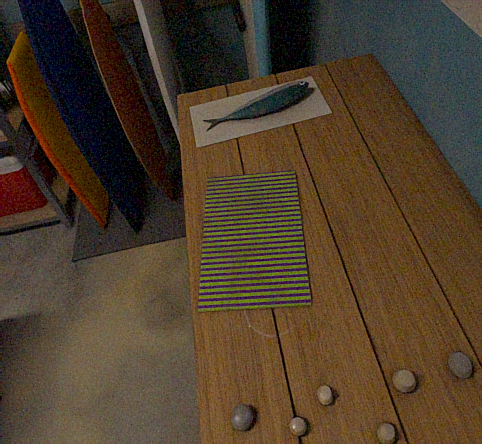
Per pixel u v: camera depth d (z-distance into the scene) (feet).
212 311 2.153
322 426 1.745
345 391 1.820
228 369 1.950
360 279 2.157
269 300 2.131
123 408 4.834
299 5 5.758
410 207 2.407
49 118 5.341
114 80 5.016
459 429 1.674
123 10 5.533
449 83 2.468
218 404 1.857
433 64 2.608
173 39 6.037
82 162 6.089
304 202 2.537
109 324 5.554
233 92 3.382
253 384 1.892
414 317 1.991
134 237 6.429
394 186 2.523
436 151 2.662
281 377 1.895
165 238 6.334
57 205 6.349
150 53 4.380
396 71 3.133
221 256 2.345
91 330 5.533
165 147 7.488
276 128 3.019
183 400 4.801
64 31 4.976
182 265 6.005
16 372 5.297
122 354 5.260
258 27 4.192
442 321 1.961
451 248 2.201
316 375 1.879
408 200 2.441
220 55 6.346
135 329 5.456
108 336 5.444
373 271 2.176
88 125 5.132
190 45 6.148
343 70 3.373
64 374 5.192
